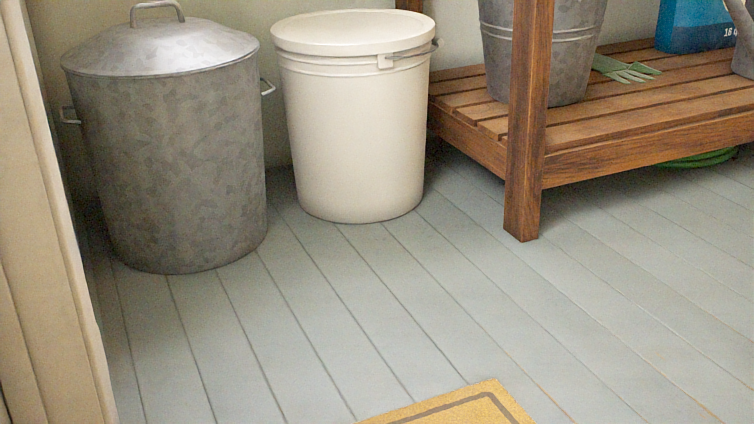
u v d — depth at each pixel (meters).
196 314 1.197
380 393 1.013
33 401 0.834
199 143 1.207
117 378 1.058
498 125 1.412
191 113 1.178
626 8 1.953
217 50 1.199
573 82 1.479
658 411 0.965
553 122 1.418
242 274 1.303
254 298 1.233
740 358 1.056
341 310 1.194
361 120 1.351
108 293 1.261
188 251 1.287
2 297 0.773
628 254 1.324
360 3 1.656
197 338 1.138
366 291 1.242
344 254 1.355
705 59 1.771
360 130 1.360
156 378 1.056
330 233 1.429
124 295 1.254
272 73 1.640
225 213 1.286
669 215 1.453
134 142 1.183
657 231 1.397
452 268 1.300
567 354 1.076
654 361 1.056
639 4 1.965
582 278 1.258
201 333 1.150
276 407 0.994
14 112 0.717
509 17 1.416
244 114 1.257
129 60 1.151
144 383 1.047
